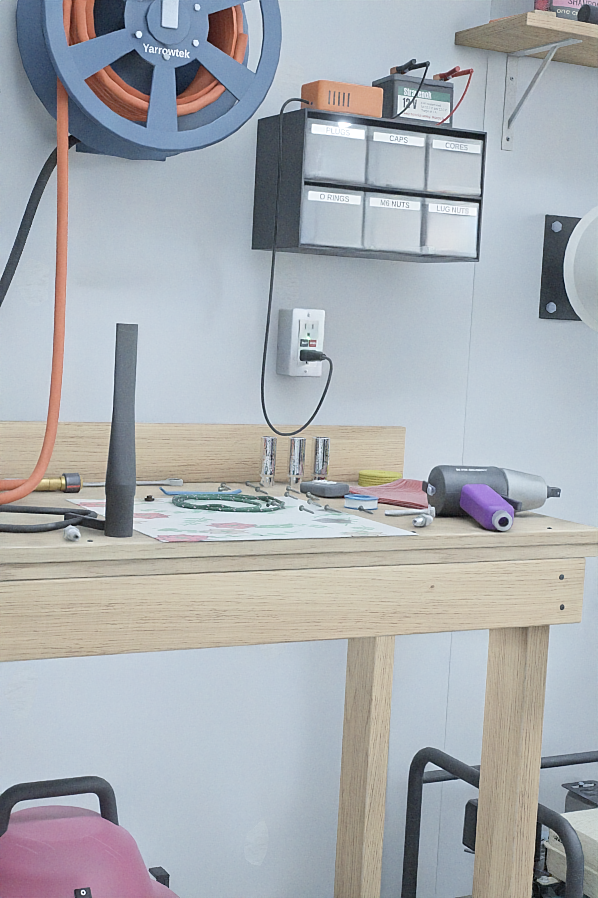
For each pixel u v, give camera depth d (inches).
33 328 79.70
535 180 94.78
